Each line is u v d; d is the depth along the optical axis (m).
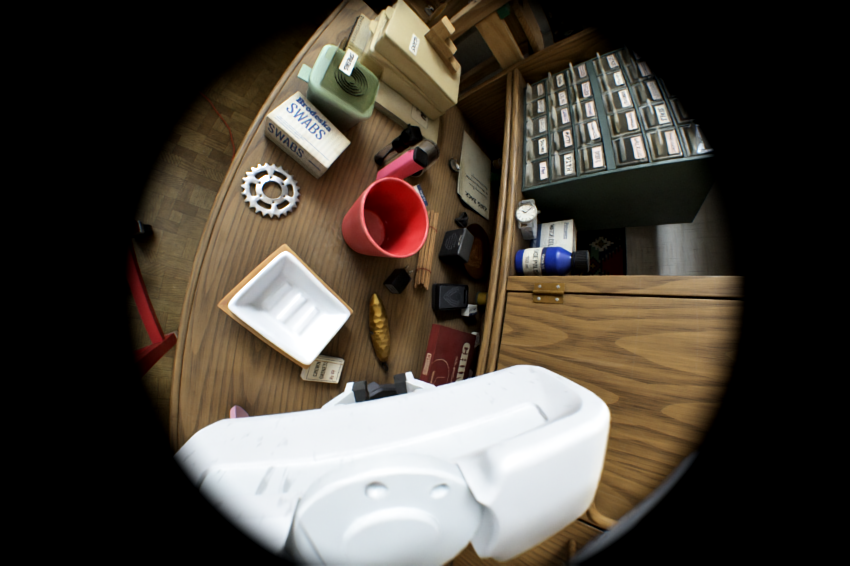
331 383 0.296
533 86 0.363
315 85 0.197
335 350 0.301
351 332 0.320
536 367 0.120
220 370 0.194
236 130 0.605
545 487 0.054
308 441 0.076
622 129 0.265
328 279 0.292
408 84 0.324
